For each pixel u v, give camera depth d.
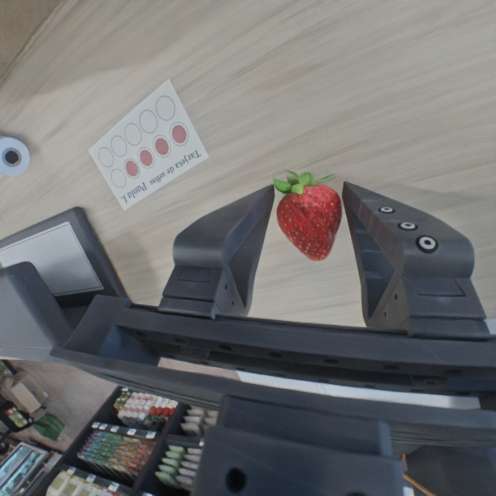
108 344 0.072
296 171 0.146
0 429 5.771
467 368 0.050
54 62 0.158
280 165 0.147
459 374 0.054
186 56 0.136
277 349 0.061
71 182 0.197
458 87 0.107
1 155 0.175
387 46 0.109
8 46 0.148
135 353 0.084
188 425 1.533
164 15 0.129
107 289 0.219
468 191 0.124
